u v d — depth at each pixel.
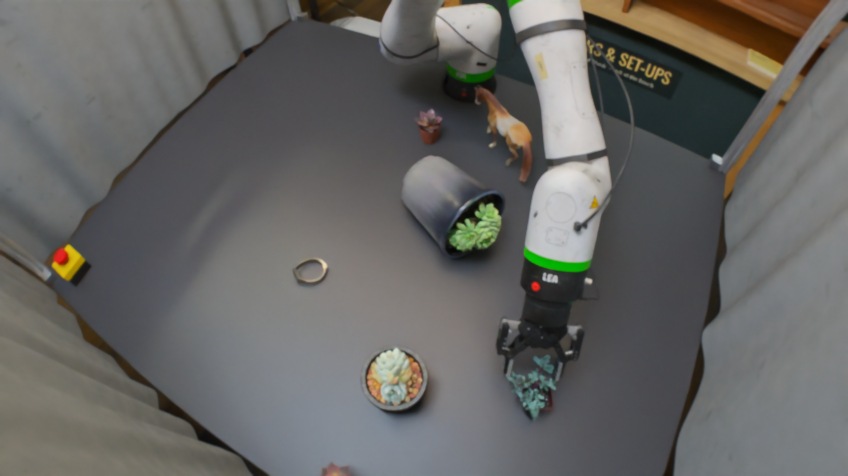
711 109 1.387
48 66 0.779
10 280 0.687
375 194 1.056
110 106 0.987
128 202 1.057
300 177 1.086
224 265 0.961
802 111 0.725
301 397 0.815
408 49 0.973
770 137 0.896
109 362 0.791
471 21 1.028
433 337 0.878
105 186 1.063
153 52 1.037
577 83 0.692
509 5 0.710
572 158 0.699
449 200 0.863
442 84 1.245
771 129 0.913
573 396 0.812
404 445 0.771
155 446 0.469
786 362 0.530
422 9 0.770
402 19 0.846
